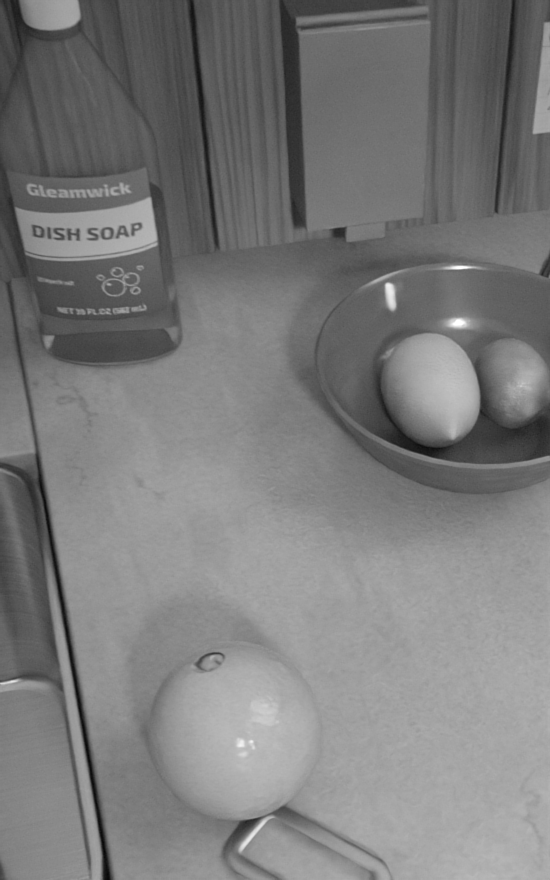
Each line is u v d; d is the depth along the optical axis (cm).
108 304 77.8
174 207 86.3
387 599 71.3
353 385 77.9
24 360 81.9
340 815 62.6
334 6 77.1
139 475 76.0
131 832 61.3
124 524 73.5
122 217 73.6
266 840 61.5
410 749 65.2
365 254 90.8
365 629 69.8
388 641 69.4
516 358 76.5
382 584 71.9
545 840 62.4
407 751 65.1
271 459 77.5
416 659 68.8
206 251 89.6
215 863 60.5
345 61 76.9
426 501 76.1
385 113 80.3
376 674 68.0
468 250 91.9
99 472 75.9
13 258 85.5
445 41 83.2
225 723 55.9
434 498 76.3
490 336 82.2
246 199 87.5
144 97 80.0
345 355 77.6
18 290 85.9
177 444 77.8
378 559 73.0
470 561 73.4
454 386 74.2
